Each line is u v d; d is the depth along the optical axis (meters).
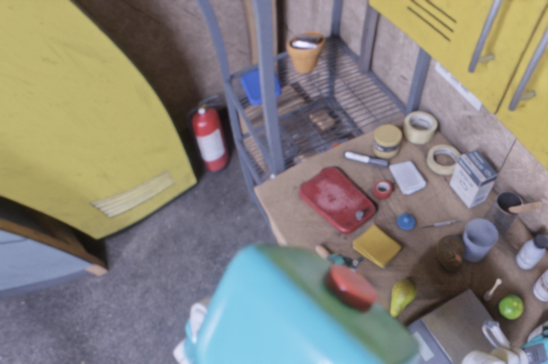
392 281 0.984
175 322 1.436
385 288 0.971
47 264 1.159
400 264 1.009
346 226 0.978
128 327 1.318
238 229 1.724
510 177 1.127
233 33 1.456
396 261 1.008
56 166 1.067
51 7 0.861
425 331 0.931
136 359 1.289
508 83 0.563
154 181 1.365
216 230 1.674
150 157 1.254
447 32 0.575
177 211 1.609
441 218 1.104
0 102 0.932
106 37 0.923
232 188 1.782
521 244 1.162
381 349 0.251
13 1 0.842
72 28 0.890
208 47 1.416
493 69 0.563
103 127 1.057
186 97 1.531
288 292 0.232
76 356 1.205
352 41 1.280
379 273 0.980
